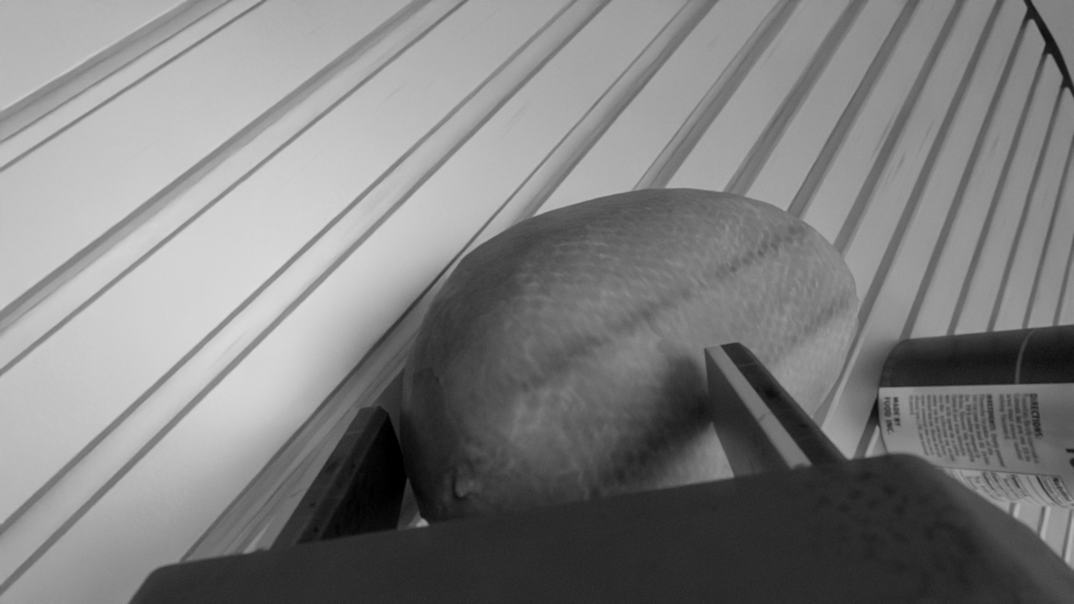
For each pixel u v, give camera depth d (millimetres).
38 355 142
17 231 144
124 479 147
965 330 366
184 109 165
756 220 172
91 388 146
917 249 351
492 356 116
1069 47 512
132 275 154
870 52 356
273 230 173
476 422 112
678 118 265
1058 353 256
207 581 71
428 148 215
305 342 173
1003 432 263
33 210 146
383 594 64
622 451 120
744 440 109
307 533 95
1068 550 396
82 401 145
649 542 63
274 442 165
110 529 145
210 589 70
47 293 152
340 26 192
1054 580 55
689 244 155
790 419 96
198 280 161
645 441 125
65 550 140
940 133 399
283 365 169
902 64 373
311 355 173
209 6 180
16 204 144
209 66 170
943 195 376
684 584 57
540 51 246
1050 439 250
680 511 66
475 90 214
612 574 60
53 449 141
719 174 273
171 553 150
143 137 160
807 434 91
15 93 147
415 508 187
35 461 139
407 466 128
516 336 119
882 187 341
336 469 112
